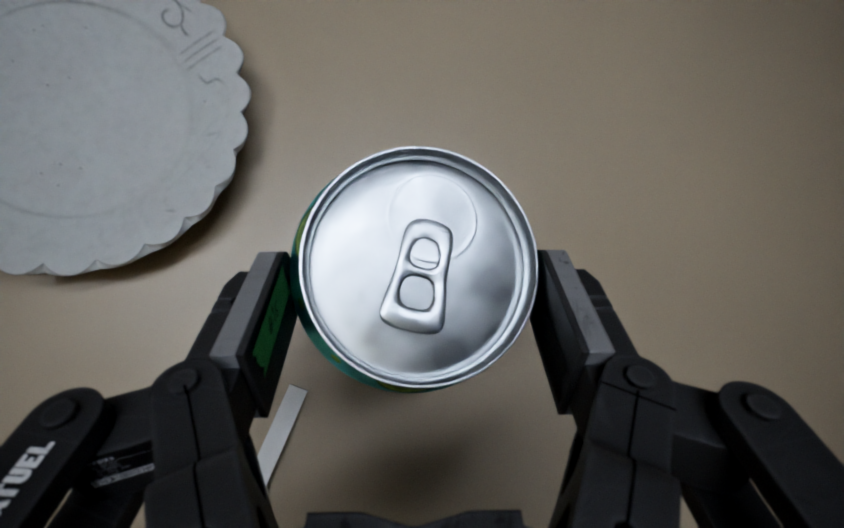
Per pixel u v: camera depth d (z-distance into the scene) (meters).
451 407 0.214
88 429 0.069
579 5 0.251
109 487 0.076
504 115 0.235
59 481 0.064
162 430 0.069
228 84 0.189
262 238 0.206
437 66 0.231
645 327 0.238
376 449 0.206
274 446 0.193
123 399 0.079
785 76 0.274
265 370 0.093
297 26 0.220
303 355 0.204
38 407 0.072
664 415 0.071
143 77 0.193
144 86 0.193
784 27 0.278
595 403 0.073
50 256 0.169
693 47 0.263
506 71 0.238
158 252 0.197
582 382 0.087
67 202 0.181
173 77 0.193
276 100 0.214
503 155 0.233
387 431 0.207
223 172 0.183
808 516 0.059
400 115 0.225
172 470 0.063
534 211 0.233
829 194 0.270
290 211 0.210
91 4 0.188
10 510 0.059
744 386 0.075
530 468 0.218
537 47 0.243
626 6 0.257
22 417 0.181
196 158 0.186
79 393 0.074
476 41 0.237
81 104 0.188
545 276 0.105
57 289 0.188
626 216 0.243
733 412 0.071
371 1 0.228
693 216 0.251
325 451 0.201
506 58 0.239
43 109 0.185
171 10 0.190
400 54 0.228
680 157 0.253
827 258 0.265
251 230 0.205
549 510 0.218
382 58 0.226
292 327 0.116
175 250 0.198
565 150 0.240
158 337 0.193
